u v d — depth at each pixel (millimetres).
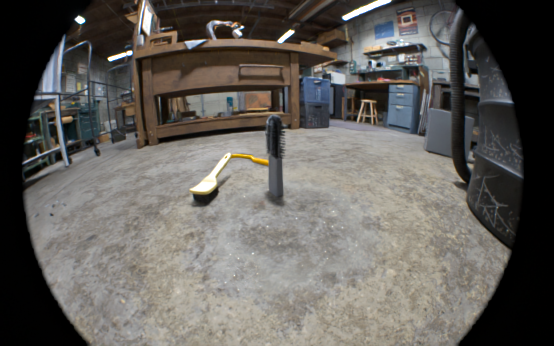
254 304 176
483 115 212
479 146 252
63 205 326
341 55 3437
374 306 152
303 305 172
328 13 2715
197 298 176
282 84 1547
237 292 192
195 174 600
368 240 269
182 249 260
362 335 120
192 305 165
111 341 76
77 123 1760
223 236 299
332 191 455
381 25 2107
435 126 824
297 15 2512
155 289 175
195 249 263
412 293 151
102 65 2649
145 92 1122
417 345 81
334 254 250
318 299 178
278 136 383
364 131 1739
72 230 234
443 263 174
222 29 3527
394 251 233
